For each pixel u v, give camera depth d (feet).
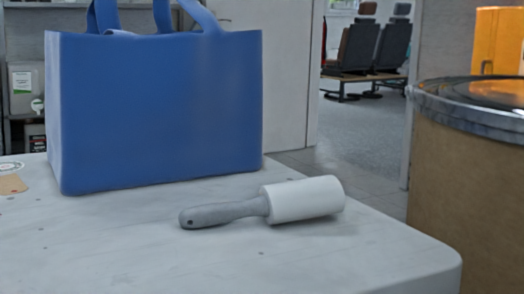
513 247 1.762
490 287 1.854
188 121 2.365
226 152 2.540
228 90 2.460
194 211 1.893
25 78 8.011
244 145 2.581
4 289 1.490
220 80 2.417
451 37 7.667
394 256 1.691
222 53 2.417
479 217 1.886
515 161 1.738
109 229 1.917
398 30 18.223
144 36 2.284
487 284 1.865
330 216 2.038
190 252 1.725
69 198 2.253
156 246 1.771
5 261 1.663
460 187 1.974
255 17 10.382
